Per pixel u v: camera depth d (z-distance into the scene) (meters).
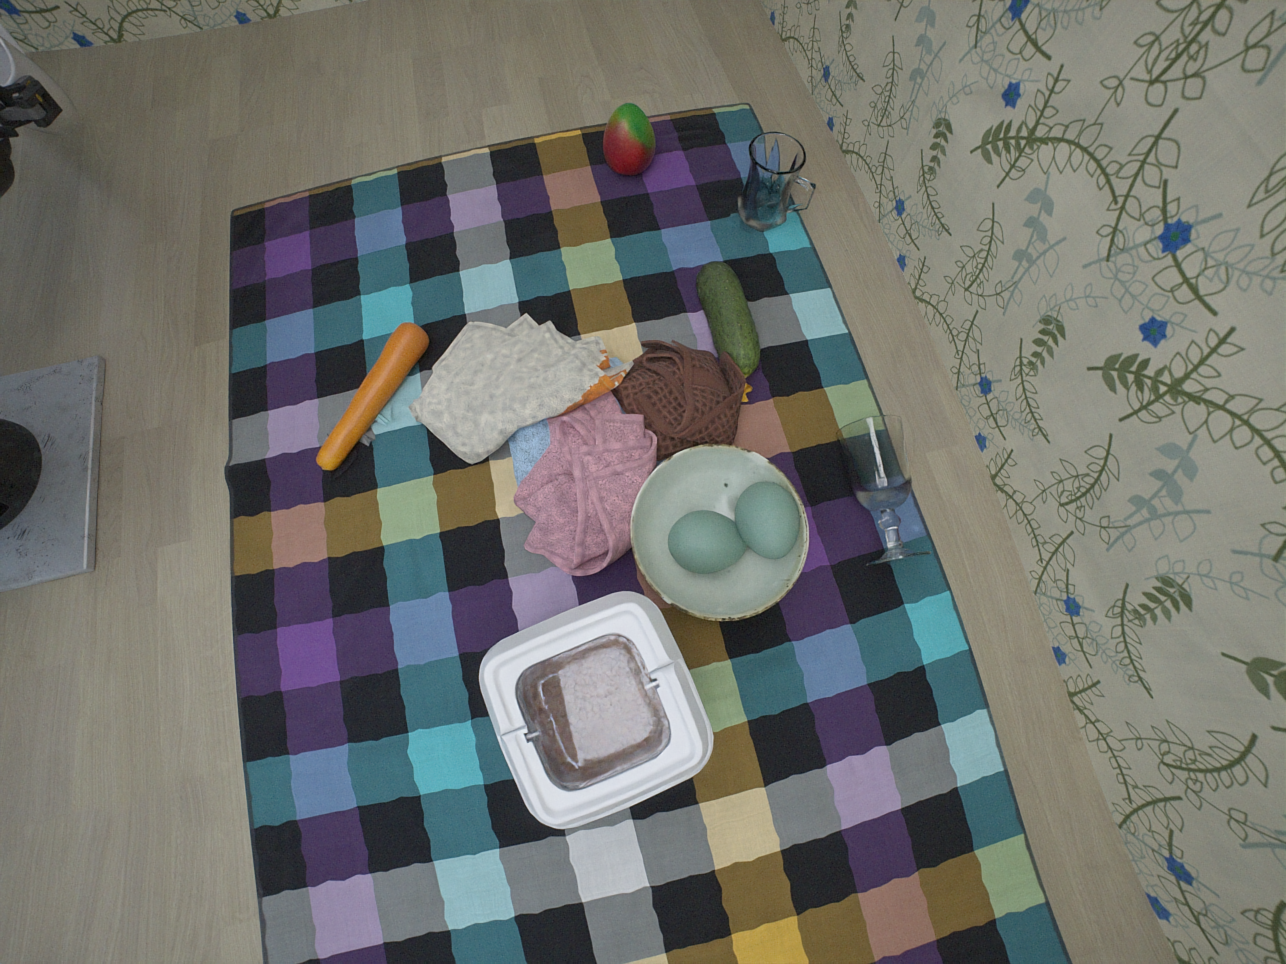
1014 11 0.425
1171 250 0.356
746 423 0.626
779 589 0.524
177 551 0.580
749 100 0.770
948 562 0.585
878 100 0.630
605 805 0.366
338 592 0.570
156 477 0.604
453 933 0.480
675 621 0.567
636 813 0.515
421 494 0.601
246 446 0.614
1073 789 0.518
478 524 0.592
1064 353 0.468
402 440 0.617
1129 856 0.500
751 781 0.523
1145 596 0.434
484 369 0.603
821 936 0.482
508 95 0.770
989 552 0.588
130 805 0.506
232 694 0.539
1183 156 0.336
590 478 0.529
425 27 0.817
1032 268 0.480
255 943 0.475
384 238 0.695
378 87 0.778
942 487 0.608
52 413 0.612
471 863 0.499
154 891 0.486
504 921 0.484
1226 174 0.318
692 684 0.413
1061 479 0.505
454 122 0.754
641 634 0.406
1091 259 0.417
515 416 0.563
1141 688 0.453
